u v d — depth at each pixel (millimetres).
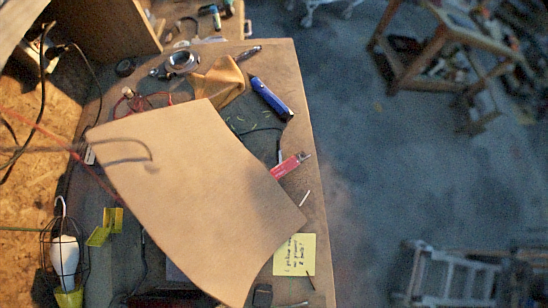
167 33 620
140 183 180
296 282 291
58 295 198
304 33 1754
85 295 258
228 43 462
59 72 309
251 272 269
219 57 437
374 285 1045
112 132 167
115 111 386
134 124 190
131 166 175
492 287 972
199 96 399
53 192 299
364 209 1208
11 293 151
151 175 192
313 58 1634
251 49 433
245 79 421
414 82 1371
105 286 269
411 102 1521
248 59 443
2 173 184
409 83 1387
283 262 301
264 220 308
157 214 193
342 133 1388
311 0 1994
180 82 417
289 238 314
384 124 1429
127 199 167
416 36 1890
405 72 1241
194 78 410
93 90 412
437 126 1451
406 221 1181
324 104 1467
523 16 2047
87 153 317
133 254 294
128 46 404
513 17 2116
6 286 146
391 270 1074
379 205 1218
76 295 222
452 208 1210
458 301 750
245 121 385
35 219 245
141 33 379
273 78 424
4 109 69
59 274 217
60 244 216
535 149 1454
